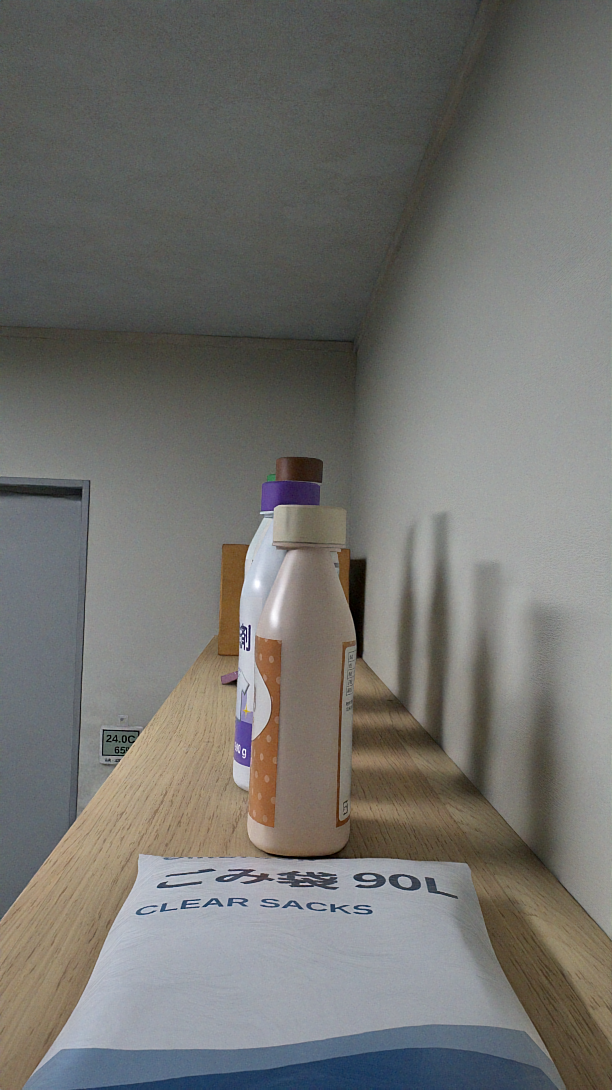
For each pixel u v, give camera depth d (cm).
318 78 89.6
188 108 96.7
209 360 197.4
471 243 80.7
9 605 204.1
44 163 111.9
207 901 37.0
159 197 121.4
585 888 46.1
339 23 80.2
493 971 32.6
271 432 197.8
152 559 196.6
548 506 54.9
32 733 204.0
